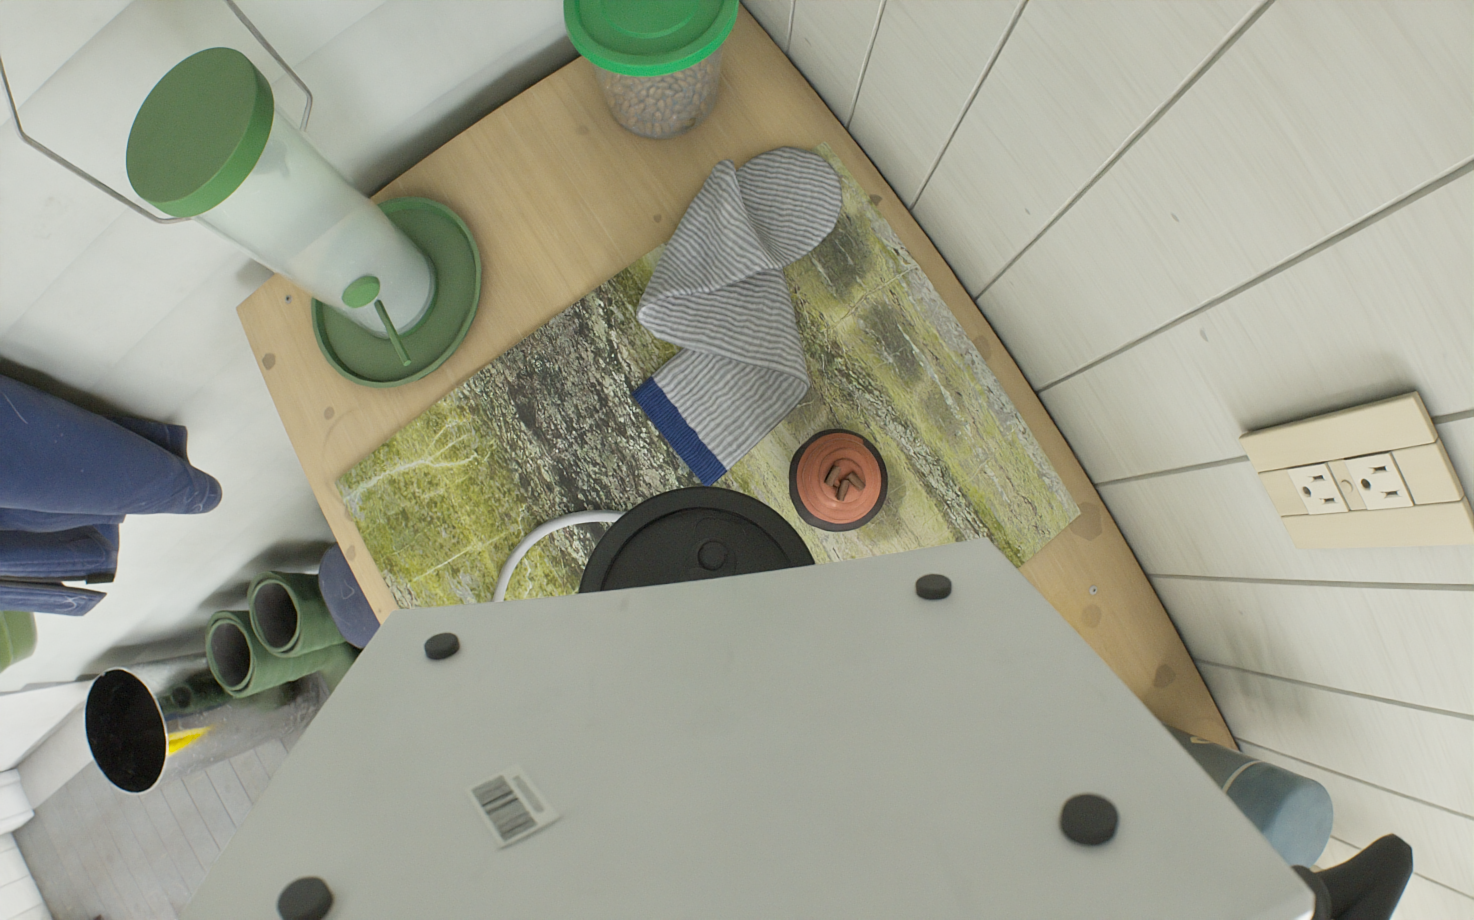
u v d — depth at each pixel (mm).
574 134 528
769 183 516
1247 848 52
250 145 262
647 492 487
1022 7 299
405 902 59
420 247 508
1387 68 159
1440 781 264
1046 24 290
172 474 536
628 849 66
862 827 66
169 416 601
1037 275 425
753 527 174
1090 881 54
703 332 495
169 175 253
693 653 102
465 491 485
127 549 721
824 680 92
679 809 72
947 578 111
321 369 498
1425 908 305
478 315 506
